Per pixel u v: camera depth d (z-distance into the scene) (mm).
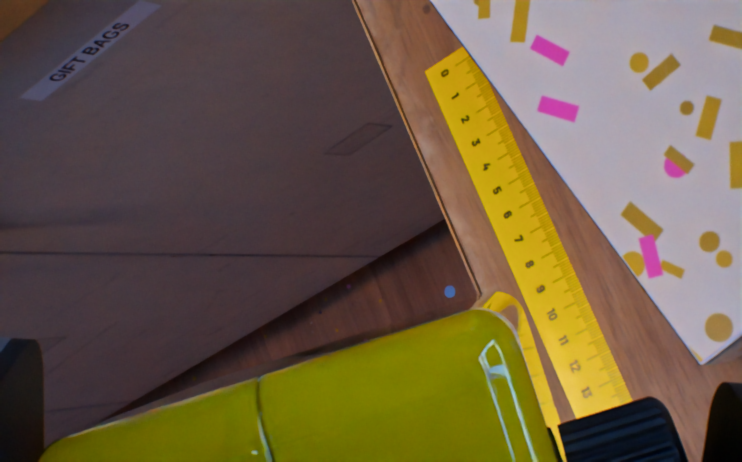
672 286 404
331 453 93
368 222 1312
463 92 483
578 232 456
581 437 107
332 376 94
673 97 406
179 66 825
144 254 1139
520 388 93
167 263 1185
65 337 1277
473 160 480
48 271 1083
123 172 949
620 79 416
